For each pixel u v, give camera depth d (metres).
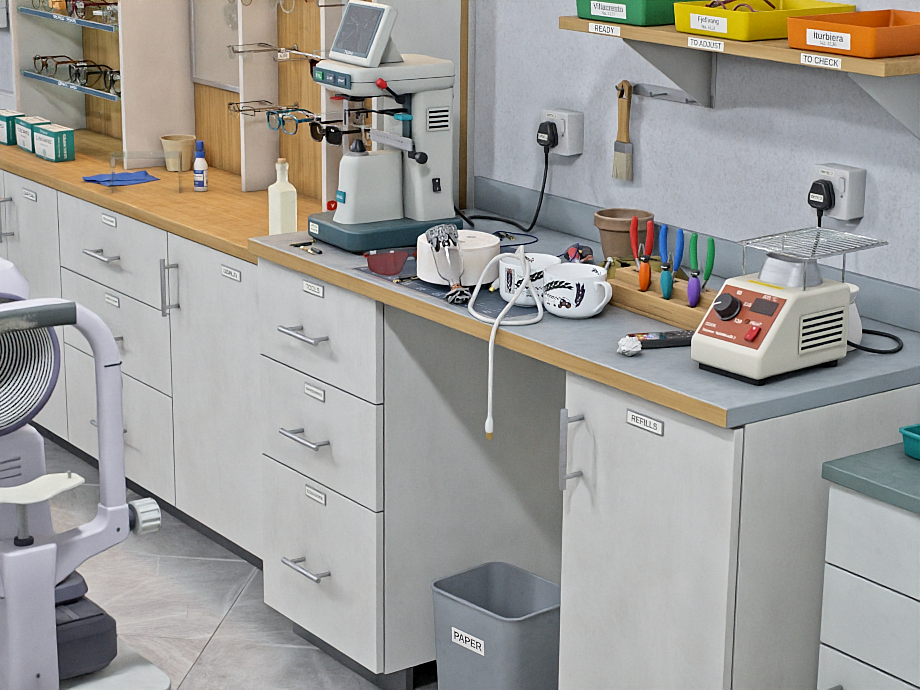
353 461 3.759
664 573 3.040
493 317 3.331
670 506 3.004
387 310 3.629
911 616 2.770
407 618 3.821
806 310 2.967
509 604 3.858
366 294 3.592
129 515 2.126
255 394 4.294
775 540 2.961
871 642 2.842
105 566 4.561
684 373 3.011
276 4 4.750
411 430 3.724
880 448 2.919
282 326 3.830
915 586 2.755
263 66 4.766
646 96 3.751
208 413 4.492
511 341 3.244
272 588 4.106
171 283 4.548
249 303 4.255
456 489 3.822
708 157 3.640
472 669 3.695
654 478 3.026
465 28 4.156
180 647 4.126
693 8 3.229
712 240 3.251
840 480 2.828
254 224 4.443
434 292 3.500
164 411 4.679
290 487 3.978
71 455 5.337
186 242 4.456
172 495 4.711
